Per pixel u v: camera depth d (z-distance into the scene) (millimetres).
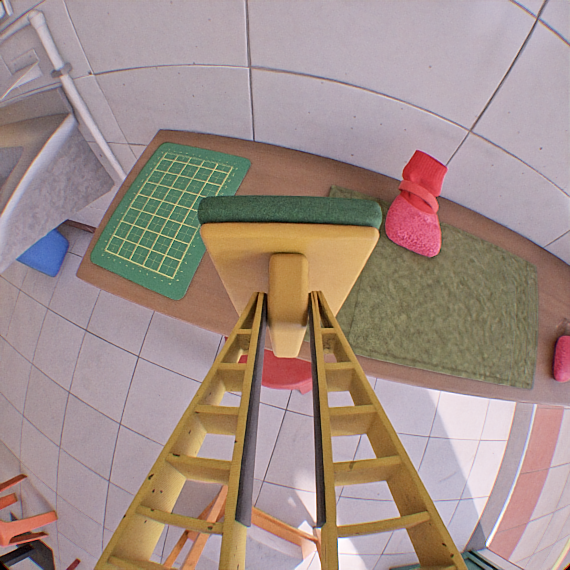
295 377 652
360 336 334
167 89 352
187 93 357
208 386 69
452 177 371
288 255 100
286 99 340
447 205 409
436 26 171
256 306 97
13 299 1102
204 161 411
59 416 939
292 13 209
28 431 878
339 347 83
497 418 1013
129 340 1089
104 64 294
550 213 323
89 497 816
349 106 323
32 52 221
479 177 345
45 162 388
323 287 131
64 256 1190
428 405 1045
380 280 357
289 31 235
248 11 214
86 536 716
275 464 960
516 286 365
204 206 93
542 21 88
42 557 533
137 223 373
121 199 390
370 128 347
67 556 614
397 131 335
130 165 588
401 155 374
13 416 887
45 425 910
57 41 222
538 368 324
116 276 350
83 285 1154
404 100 283
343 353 80
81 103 367
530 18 95
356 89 293
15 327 1053
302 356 330
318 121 364
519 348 331
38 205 430
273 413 1028
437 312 346
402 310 346
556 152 224
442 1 138
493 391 315
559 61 115
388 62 240
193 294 347
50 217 480
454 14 146
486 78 200
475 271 368
